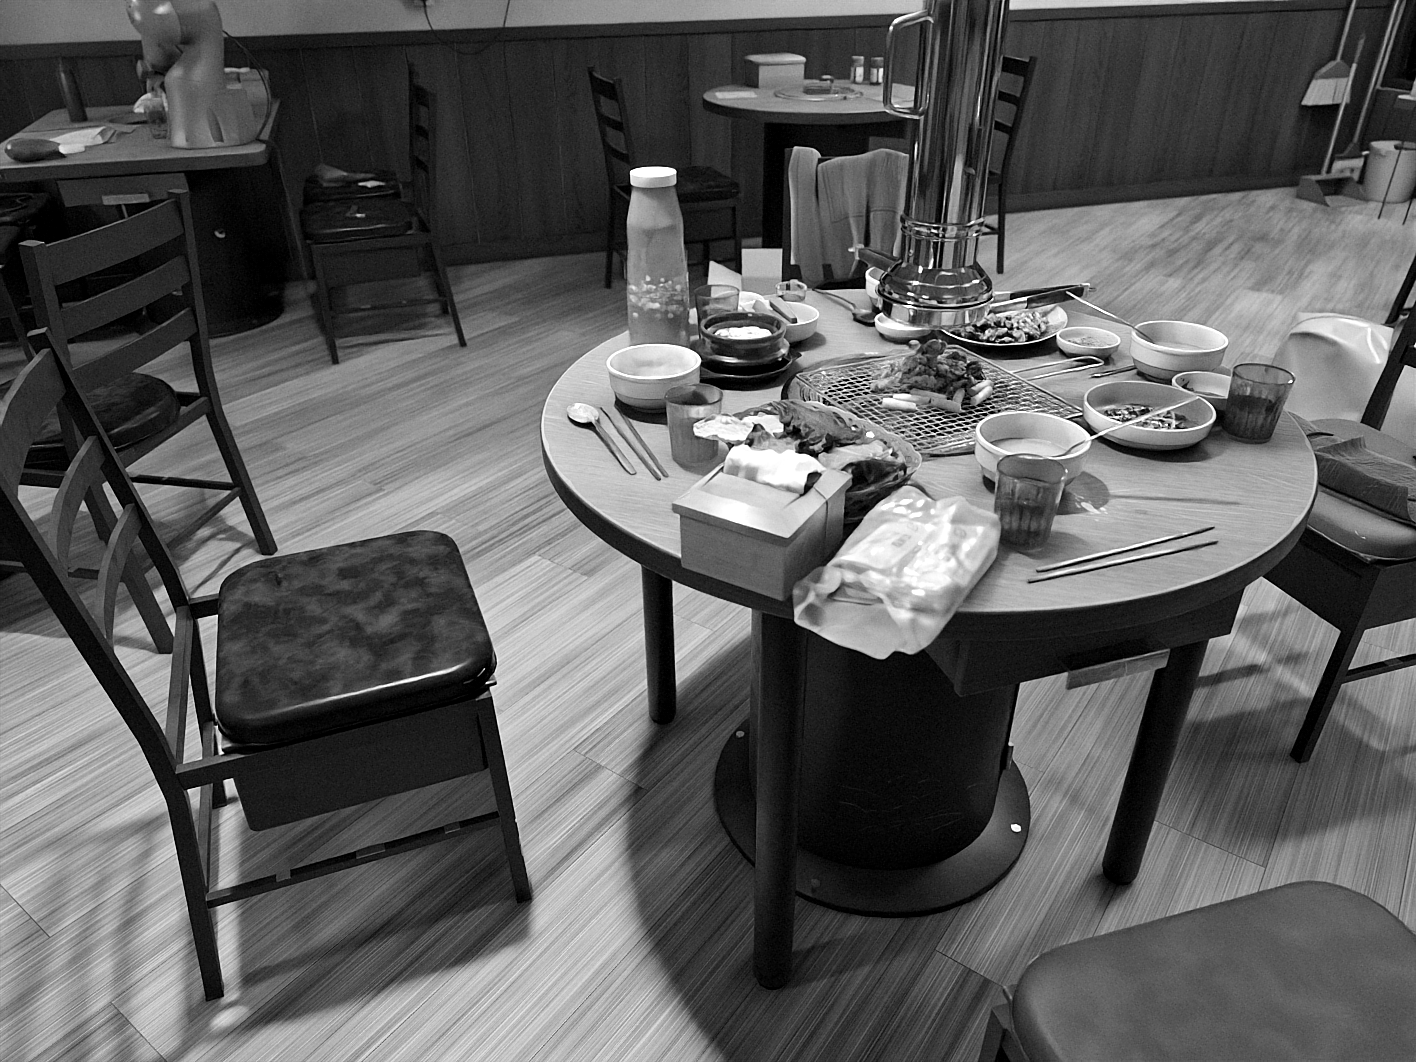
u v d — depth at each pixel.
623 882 1.588
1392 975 0.921
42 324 1.738
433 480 2.758
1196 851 1.631
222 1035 1.374
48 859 1.639
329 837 1.673
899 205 2.355
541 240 4.586
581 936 1.504
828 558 1.038
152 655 2.100
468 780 1.782
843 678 1.392
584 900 1.560
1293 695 1.958
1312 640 2.107
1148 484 1.168
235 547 2.467
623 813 1.713
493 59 4.172
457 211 4.420
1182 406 1.308
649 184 1.396
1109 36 4.949
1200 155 5.442
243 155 2.995
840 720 1.431
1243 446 1.251
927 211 1.217
